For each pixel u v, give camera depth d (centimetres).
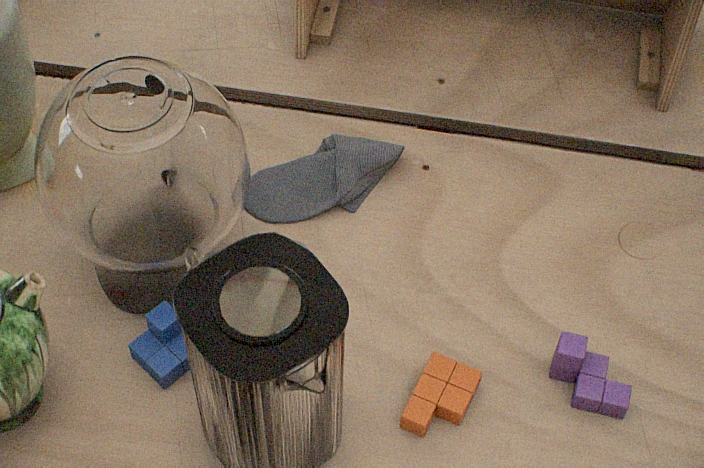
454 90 120.5
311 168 112.9
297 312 80.8
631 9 126.0
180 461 98.6
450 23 125.6
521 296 107.1
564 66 122.2
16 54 100.2
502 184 113.9
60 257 109.7
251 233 111.0
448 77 121.4
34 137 115.5
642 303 106.6
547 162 115.4
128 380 102.7
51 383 102.6
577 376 101.1
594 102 119.6
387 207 112.5
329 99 119.9
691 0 107.5
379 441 99.4
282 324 80.3
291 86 120.9
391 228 111.2
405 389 102.1
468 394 99.1
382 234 110.9
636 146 116.5
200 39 124.6
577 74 121.6
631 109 119.0
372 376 102.8
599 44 123.9
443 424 100.3
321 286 82.4
